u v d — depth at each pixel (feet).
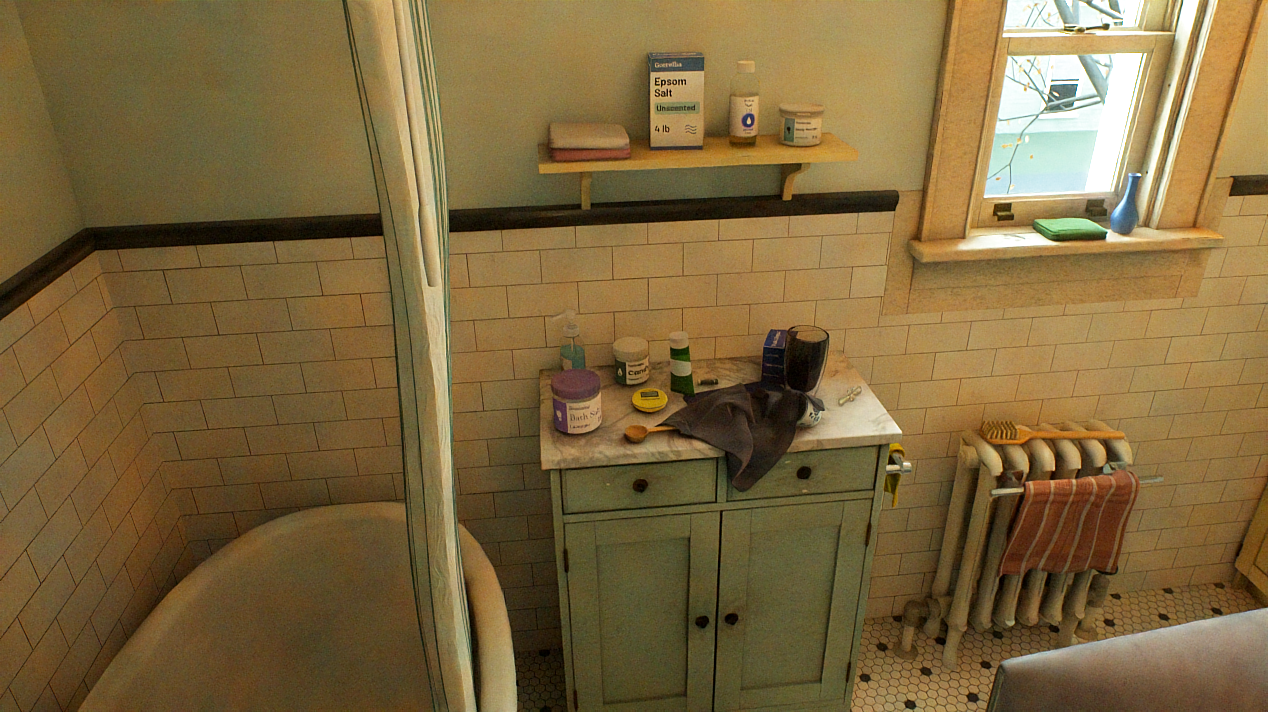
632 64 5.267
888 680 7.014
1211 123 5.810
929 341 6.385
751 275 5.971
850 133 5.624
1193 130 5.818
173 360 5.770
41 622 4.574
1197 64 5.610
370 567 6.083
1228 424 7.098
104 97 5.004
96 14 4.800
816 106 5.242
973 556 6.573
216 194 5.337
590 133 5.018
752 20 5.227
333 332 5.810
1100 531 6.256
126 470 5.590
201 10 4.855
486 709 4.462
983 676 7.032
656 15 5.152
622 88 5.326
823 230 5.877
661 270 5.876
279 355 5.842
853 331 6.271
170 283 5.524
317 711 6.011
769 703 6.349
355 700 6.097
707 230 5.781
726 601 5.825
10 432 4.422
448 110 5.267
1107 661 4.190
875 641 7.403
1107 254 6.196
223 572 5.507
